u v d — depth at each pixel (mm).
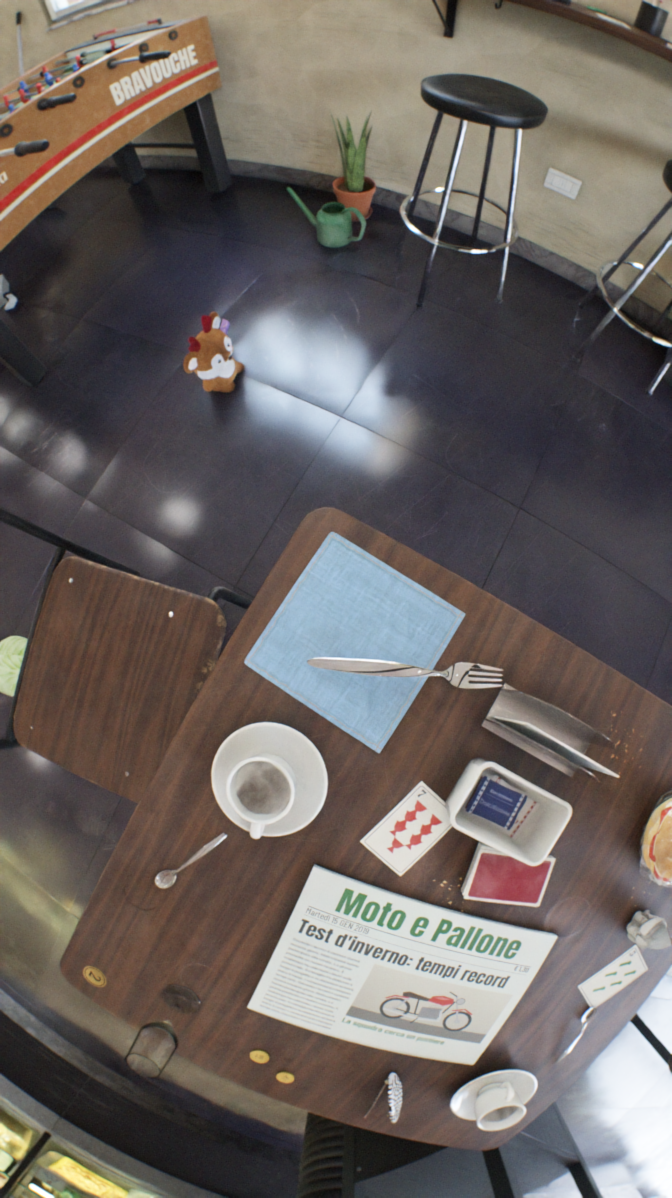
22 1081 666
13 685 1056
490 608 453
